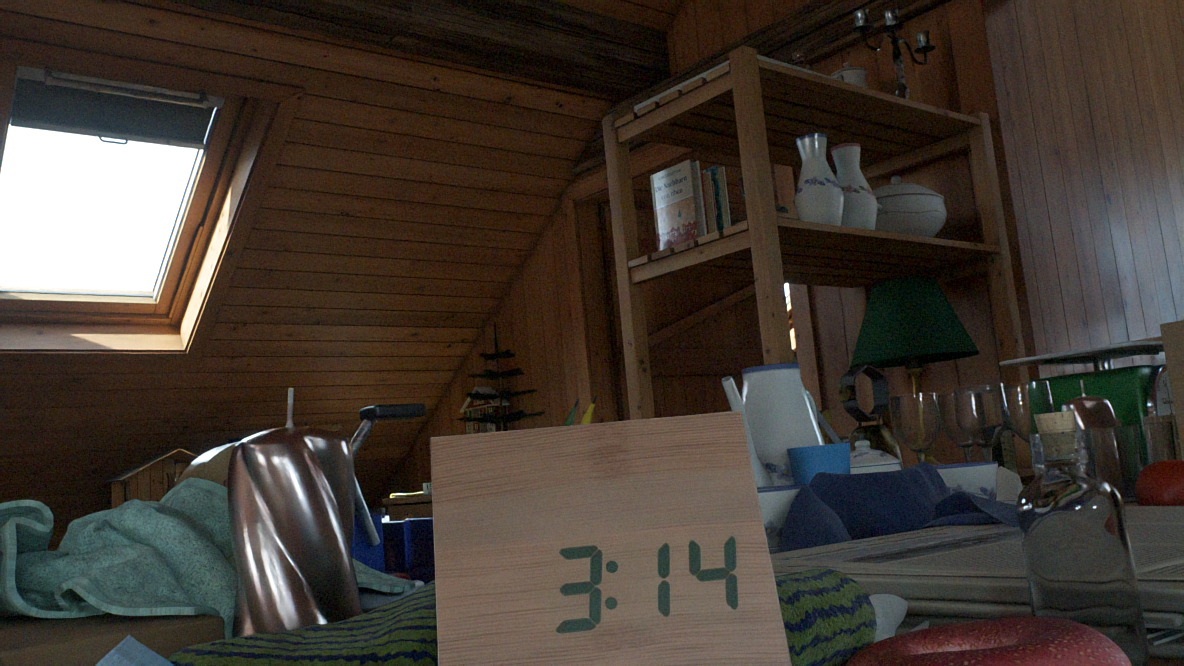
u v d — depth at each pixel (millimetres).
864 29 2357
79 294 3530
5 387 3483
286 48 2931
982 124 2462
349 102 3171
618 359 3898
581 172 3838
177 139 3196
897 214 2317
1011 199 2490
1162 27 3308
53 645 494
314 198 3414
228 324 3707
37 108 2926
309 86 3063
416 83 3224
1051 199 2617
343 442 570
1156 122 3138
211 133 3229
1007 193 2499
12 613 633
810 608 369
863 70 2632
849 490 943
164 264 3577
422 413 877
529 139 3627
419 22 2866
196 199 3386
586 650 226
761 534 241
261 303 3695
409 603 502
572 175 3866
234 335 3766
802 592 374
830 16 2891
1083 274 2656
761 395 1193
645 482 246
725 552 239
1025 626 350
